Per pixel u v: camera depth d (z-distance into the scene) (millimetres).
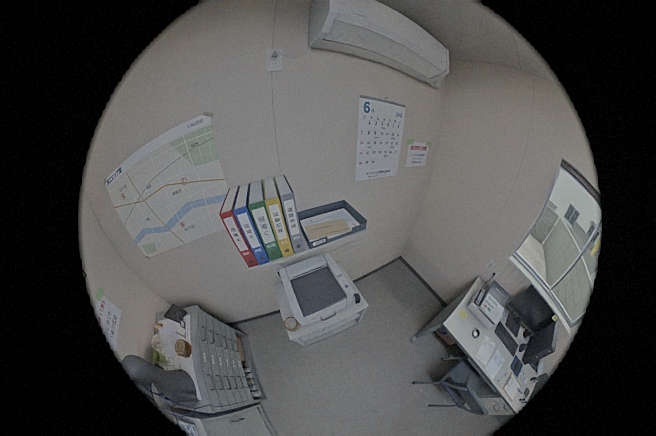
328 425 479
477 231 969
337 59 444
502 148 575
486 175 778
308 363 1025
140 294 344
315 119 610
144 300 363
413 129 893
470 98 613
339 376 929
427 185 1368
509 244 686
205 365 372
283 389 761
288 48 331
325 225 839
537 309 306
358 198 1036
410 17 218
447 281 1365
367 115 699
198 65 187
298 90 489
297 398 704
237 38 193
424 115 854
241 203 475
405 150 977
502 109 431
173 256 554
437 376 775
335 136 708
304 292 877
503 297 634
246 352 972
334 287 909
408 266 1954
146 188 309
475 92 546
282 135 588
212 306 927
